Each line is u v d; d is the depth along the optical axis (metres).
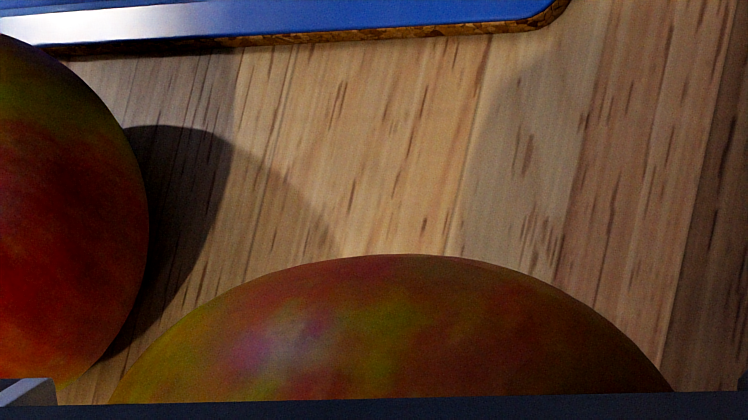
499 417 0.052
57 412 0.057
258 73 0.229
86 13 0.249
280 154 0.223
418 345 0.102
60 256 0.197
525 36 0.200
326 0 0.216
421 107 0.208
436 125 0.206
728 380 0.173
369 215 0.210
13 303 0.194
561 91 0.195
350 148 0.215
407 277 0.112
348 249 0.211
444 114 0.206
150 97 0.243
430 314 0.106
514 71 0.200
